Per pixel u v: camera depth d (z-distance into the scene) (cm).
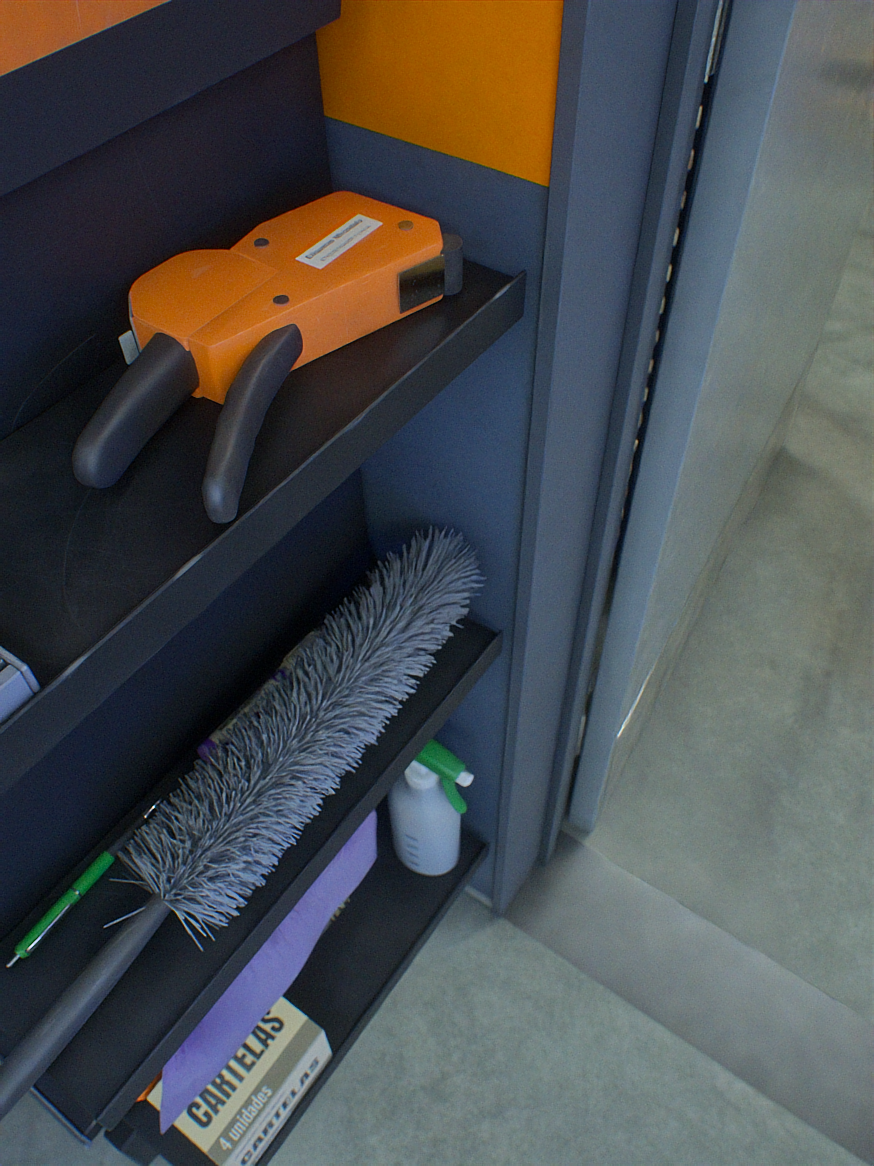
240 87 48.4
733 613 158.1
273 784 64.4
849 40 73.4
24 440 45.6
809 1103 111.9
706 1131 110.4
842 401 191.5
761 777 138.9
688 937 124.4
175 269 48.2
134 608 38.3
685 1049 116.0
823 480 177.4
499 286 53.1
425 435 70.1
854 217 134.9
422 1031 117.8
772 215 72.4
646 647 107.0
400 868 108.1
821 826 134.0
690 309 69.2
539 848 127.4
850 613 157.6
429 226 50.4
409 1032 117.7
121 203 45.6
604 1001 119.6
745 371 92.8
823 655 152.4
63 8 34.7
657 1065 114.9
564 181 49.1
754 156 59.7
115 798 67.5
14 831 59.9
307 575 75.8
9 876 61.5
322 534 74.9
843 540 167.9
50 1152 110.2
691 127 58.8
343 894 88.6
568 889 128.7
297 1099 91.8
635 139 52.9
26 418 46.6
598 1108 112.1
